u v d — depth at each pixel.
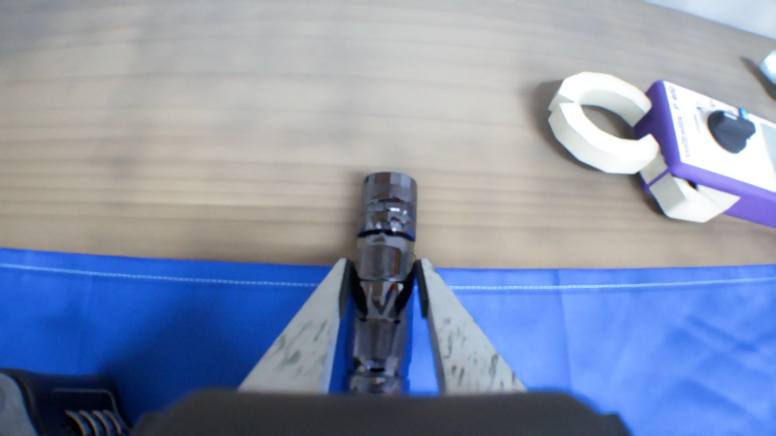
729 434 0.159
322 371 0.100
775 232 0.211
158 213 0.180
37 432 0.089
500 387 0.094
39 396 0.098
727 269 0.196
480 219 0.194
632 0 0.287
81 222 0.174
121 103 0.203
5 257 0.162
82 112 0.199
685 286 0.189
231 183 0.190
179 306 0.164
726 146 0.185
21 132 0.190
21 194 0.176
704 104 0.199
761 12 0.283
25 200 0.175
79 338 0.153
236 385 0.154
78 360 0.149
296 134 0.204
